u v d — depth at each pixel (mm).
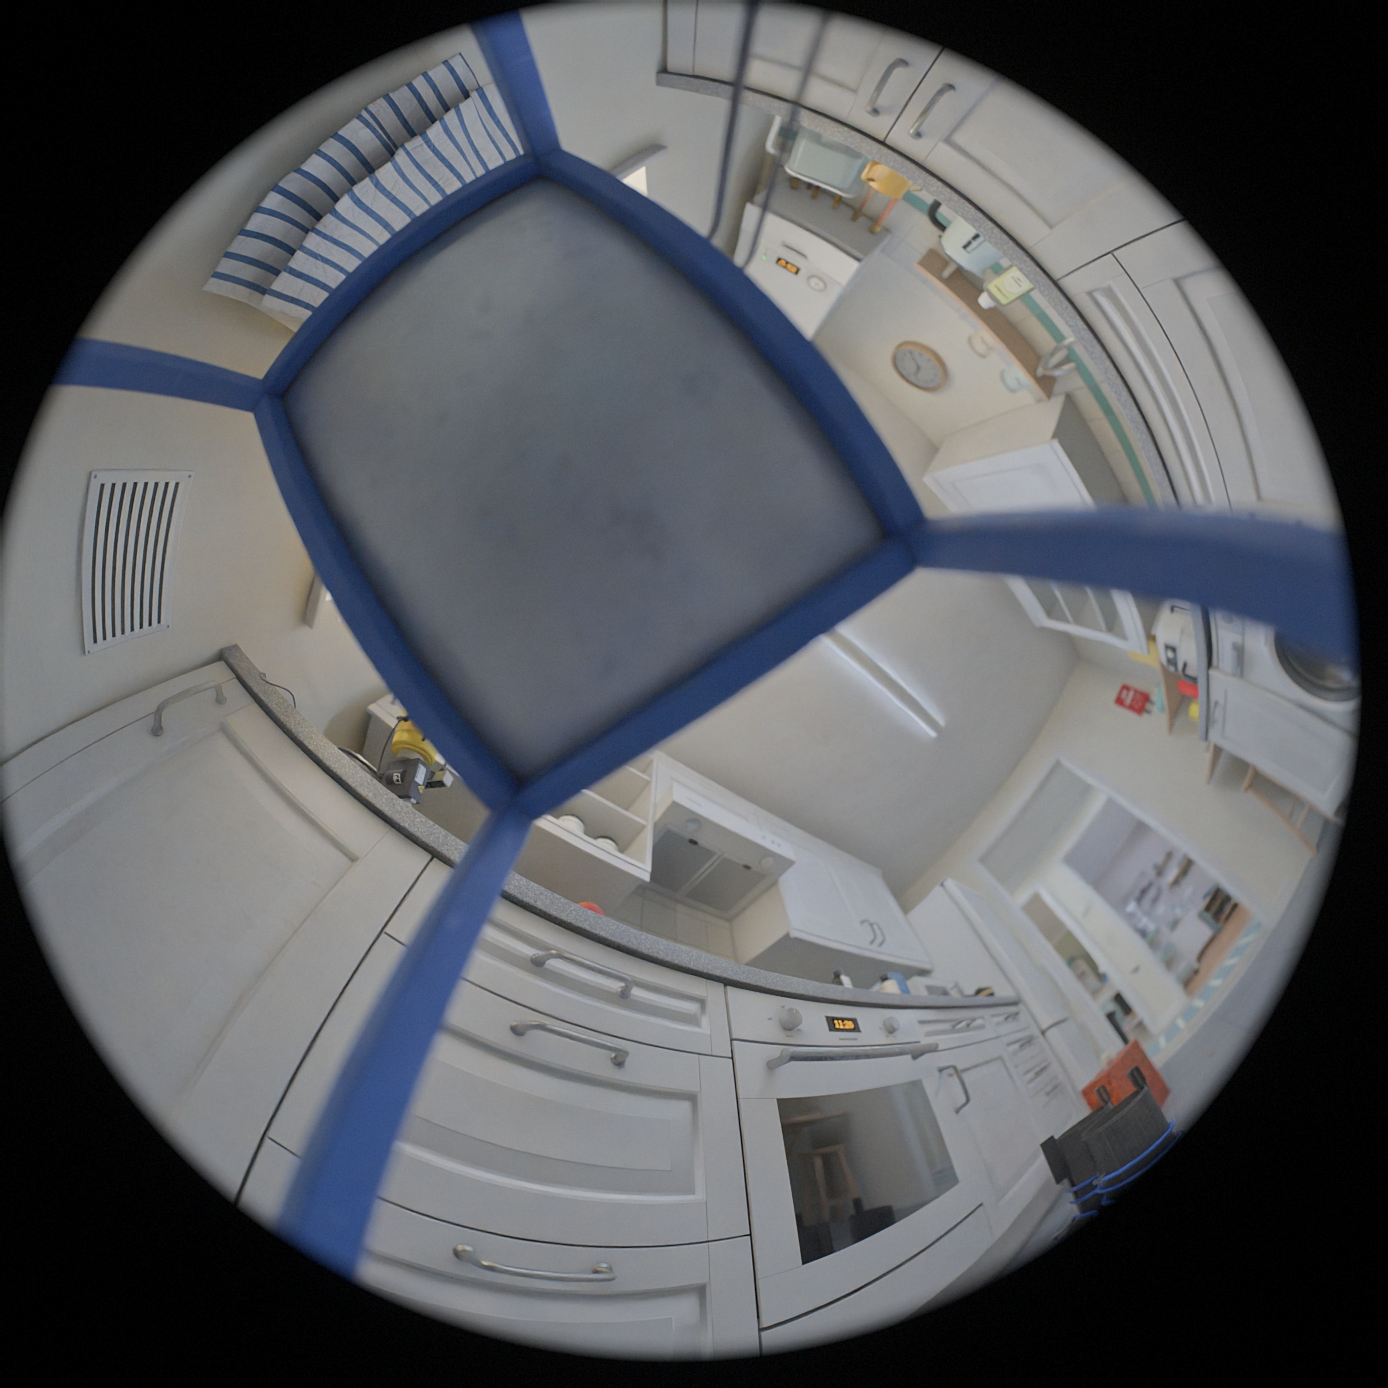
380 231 136
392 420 177
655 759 1731
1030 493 927
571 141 175
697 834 1309
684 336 170
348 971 218
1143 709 1167
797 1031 451
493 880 173
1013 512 111
